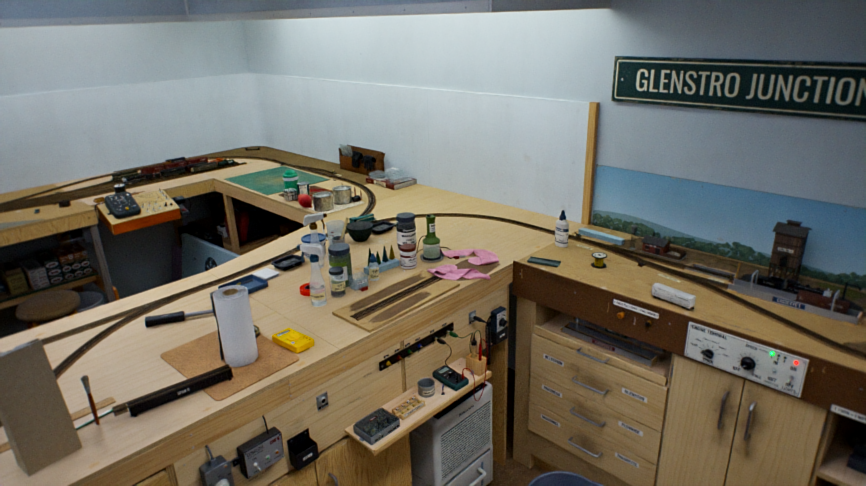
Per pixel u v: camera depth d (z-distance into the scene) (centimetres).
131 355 183.5
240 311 169.2
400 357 202.5
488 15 291.0
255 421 166.2
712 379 196.0
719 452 201.8
